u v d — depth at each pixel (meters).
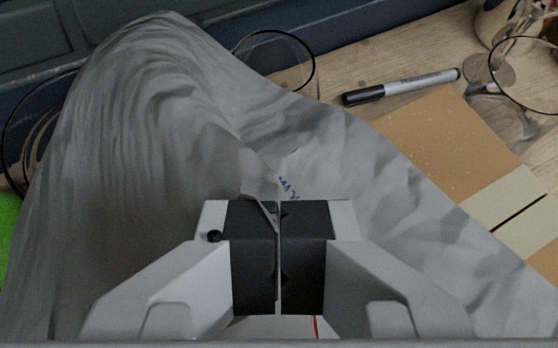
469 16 0.553
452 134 0.311
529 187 0.297
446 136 0.309
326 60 0.499
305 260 0.083
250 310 0.089
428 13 0.550
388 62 0.507
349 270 0.076
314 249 0.082
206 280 0.077
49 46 0.378
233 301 0.087
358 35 0.513
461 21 0.547
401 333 0.060
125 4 0.381
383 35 0.524
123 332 0.060
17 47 0.364
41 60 0.386
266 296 0.087
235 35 0.436
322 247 0.082
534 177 0.301
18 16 0.343
